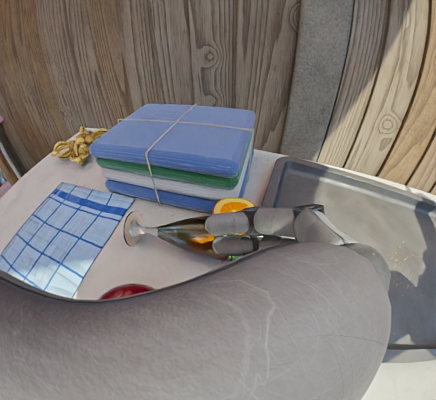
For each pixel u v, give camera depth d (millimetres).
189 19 337
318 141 430
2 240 228
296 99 386
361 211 264
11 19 366
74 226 254
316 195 291
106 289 195
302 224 71
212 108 318
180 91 471
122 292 135
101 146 242
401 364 110
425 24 164
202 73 420
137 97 516
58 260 213
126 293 134
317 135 422
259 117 456
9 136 996
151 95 505
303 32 290
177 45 390
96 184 324
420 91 260
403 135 338
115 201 288
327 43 287
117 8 343
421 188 395
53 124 731
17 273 191
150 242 242
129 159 235
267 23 308
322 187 304
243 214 112
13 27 398
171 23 355
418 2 137
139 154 228
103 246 235
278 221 95
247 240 119
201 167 214
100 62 463
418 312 144
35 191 314
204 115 296
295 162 323
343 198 285
